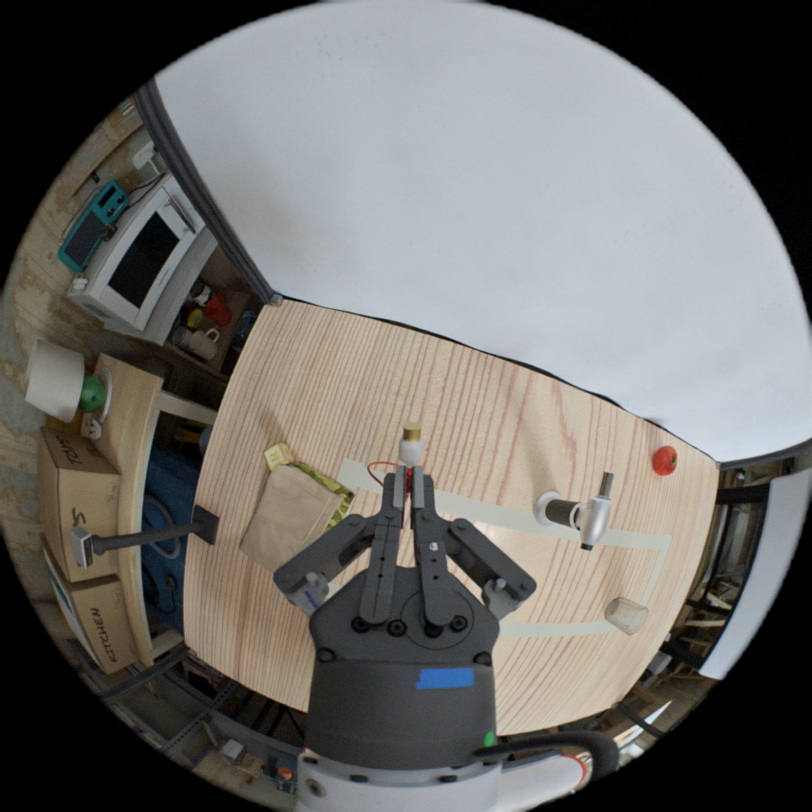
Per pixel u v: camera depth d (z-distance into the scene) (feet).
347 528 0.463
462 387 1.599
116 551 1.355
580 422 1.565
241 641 1.281
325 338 1.651
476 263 0.975
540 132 0.366
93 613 0.713
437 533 0.462
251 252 1.270
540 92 0.239
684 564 1.326
